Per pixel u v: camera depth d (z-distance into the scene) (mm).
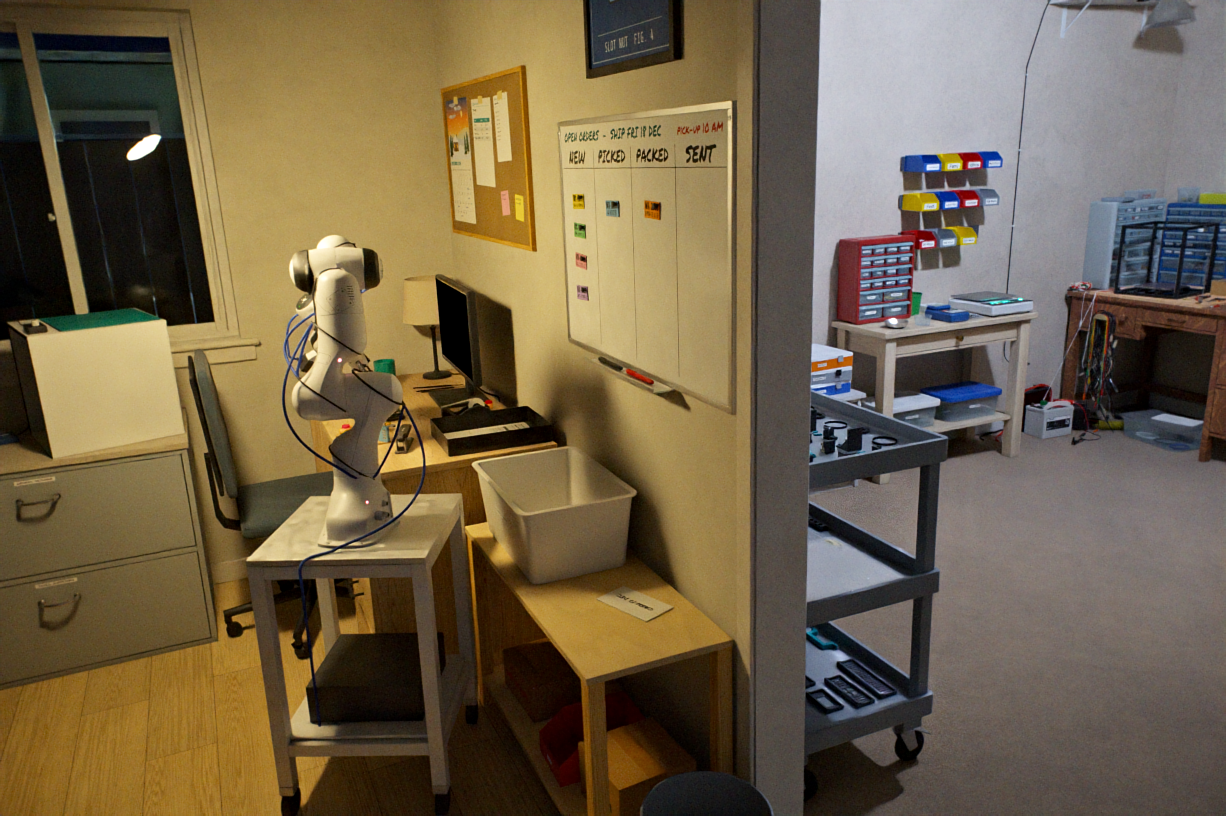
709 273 1899
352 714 2367
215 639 3251
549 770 2348
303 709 2438
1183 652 2978
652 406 2266
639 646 2006
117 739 2730
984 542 3817
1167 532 3859
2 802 2488
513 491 2668
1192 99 5148
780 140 1711
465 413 3042
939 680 2859
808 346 1844
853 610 2223
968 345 4537
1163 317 4723
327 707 2365
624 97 2167
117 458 2992
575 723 2444
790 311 1808
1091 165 5093
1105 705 2715
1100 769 2447
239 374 3562
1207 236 4998
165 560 3124
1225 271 4943
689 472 2136
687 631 2061
